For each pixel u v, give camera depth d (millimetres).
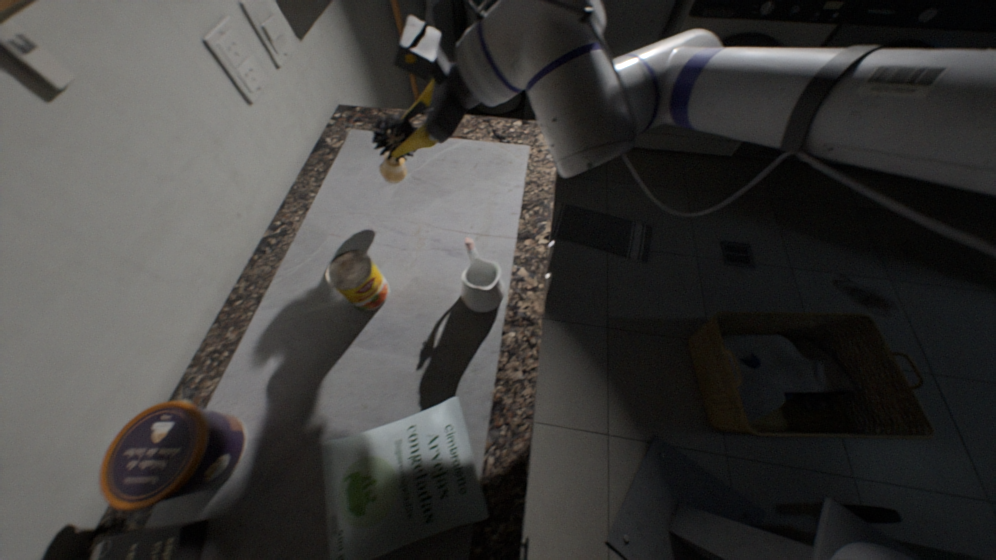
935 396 1347
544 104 397
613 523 1180
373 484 455
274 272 674
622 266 1669
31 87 368
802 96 285
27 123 368
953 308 1519
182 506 488
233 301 645
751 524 1160
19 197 370
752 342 1371
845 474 1231
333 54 876
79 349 439
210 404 555
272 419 541
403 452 473
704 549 960
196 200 567
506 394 551
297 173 802
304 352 592
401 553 456
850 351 1319
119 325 480
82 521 466
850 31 1375
